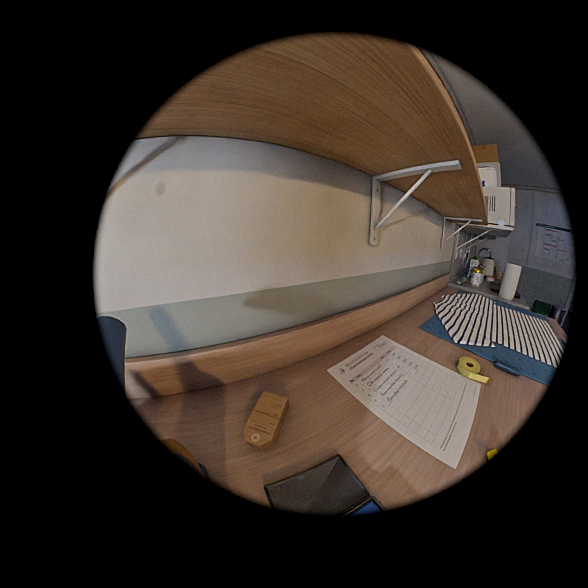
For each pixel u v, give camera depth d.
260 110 0.116
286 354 0.293
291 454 0.129
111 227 0.085
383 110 0.119
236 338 0.244
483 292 0.786
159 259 0.146
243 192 0.201
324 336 0.344
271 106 0.113
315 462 0.122
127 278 0.115
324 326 0.336
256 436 0.132
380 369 0.303
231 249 0.212
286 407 0.198
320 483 0.093
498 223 0.668
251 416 0.159
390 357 0.339
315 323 0.327
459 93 0.575
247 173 0.195
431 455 0.114
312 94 0.101
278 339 0.274
